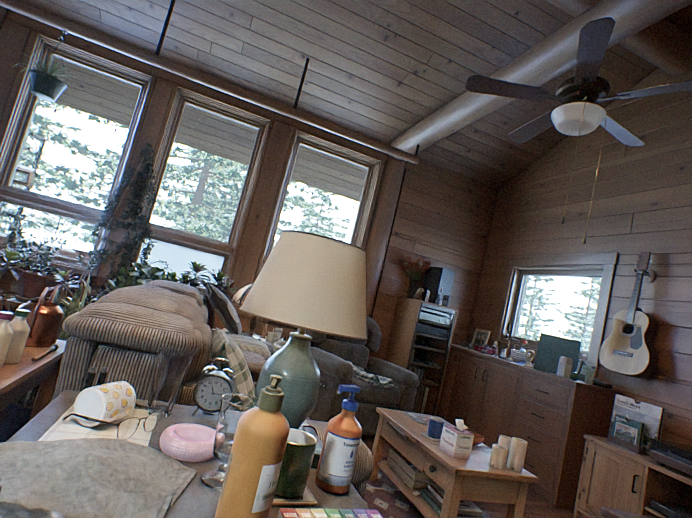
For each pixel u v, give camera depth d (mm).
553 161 4567
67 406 920
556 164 4513
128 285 3121
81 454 609
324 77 4054
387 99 4231
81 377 1108
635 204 3540
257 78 4126
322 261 985
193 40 3805
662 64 3398
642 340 3045
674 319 3031
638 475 2583
